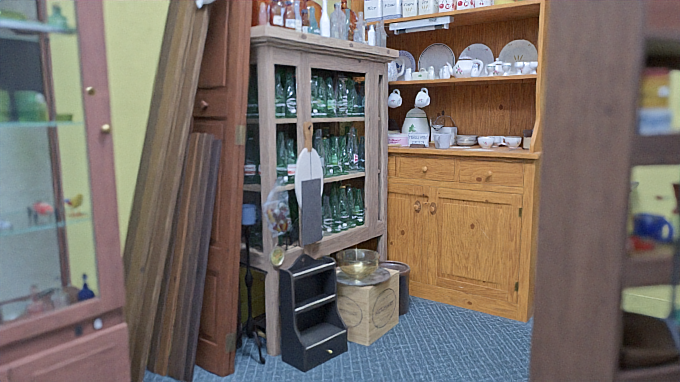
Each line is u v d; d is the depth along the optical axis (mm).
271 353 2250
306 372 2107
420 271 2927
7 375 1365
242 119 2025
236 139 2007
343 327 2280
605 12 1126
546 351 1394
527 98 2891
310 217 2314
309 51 2257
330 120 2460
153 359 2112
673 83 2487
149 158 2018
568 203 1277
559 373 1339
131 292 1953
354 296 2347
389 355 2250
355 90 2939
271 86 2083
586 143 1203
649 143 1080
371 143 2734
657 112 1104
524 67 2685
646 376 1169
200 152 2097
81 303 1518
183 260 2095
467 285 2759
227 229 2032
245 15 1998
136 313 1955
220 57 2047
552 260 1352
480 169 2633
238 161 2034
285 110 2722
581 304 1241
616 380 1155
